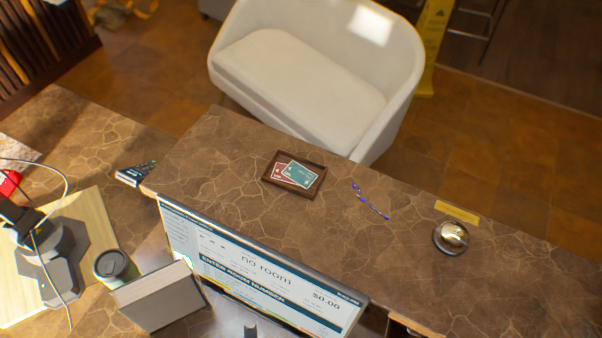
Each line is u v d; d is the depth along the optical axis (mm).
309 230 915
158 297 801
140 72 2809
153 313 852
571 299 844
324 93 2103
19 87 2493
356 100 2082
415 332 971
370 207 960
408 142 2525
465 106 2746
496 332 797
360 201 969
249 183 986
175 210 807
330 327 834
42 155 1372
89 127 1457
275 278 801
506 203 2279
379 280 851
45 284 1040
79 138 1424
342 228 922
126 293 776
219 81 2374
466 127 2626
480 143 2547
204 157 1028
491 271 875
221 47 2343
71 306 1075
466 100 2783
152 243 1089
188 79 2787
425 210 961
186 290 847
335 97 2088
